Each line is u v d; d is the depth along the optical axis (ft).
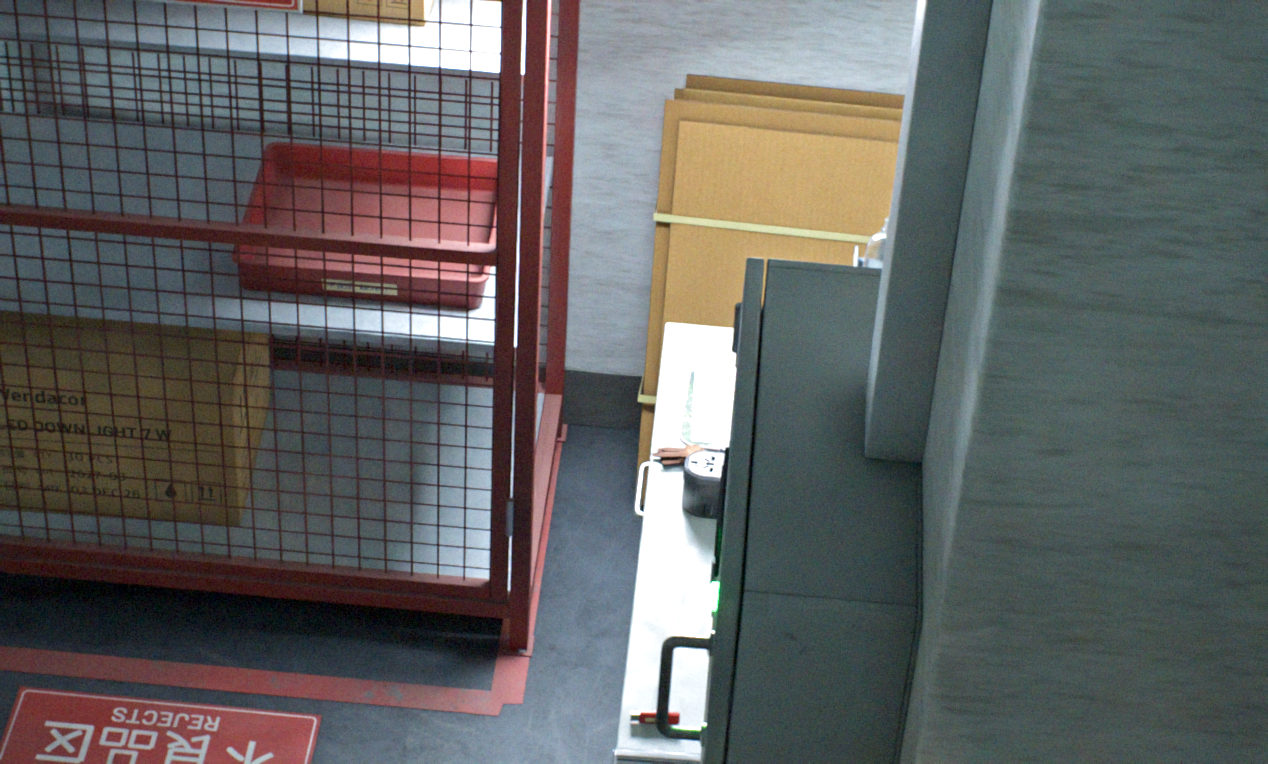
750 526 6.545
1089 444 5.570
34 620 13.635
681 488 10.999
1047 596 5.848
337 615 13.770
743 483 6.666
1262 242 5.216
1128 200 5.180
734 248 13.726
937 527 6.155
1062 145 5.114
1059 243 5.257
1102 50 4.975
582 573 14.102
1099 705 6.044
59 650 13.478
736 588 6.371
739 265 13.765
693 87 13.567
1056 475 5.630
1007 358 5.446
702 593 10.521
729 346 11.742
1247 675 5.949
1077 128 5.087
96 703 13.201
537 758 13.065
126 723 13.107
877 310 6.758
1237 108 5.029
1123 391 5.475
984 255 5.596
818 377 7.008
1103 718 6.069
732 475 6.688
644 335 14.636
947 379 6.241
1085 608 5.861
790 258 13.719
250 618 13.723
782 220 13.630
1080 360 5.434
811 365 7.045
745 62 13.490
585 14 13.390
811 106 13.488
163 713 13.171
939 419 6.367
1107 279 5.302
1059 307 5.355
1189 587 5.798
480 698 13.356
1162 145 5.095
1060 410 5.520
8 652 13.444
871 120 13.374
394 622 13.750
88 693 13.251
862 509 6.612
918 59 6.018
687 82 13.558
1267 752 6.096
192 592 13.850
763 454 6.756
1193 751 6.113
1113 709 6.049
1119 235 5.234
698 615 10.423
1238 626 5.858
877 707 6.523
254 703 13.260
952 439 5.969
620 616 13.863
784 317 7.201
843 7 13.243
